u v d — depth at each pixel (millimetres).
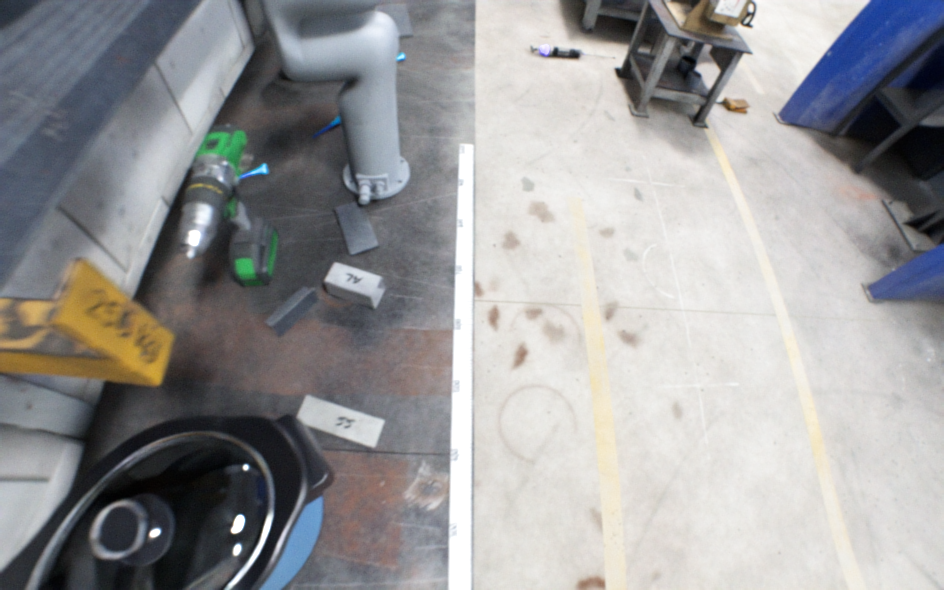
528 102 2302
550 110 2284
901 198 2319
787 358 1685
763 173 2243
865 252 2047
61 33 261
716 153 2270
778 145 2402
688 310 1752
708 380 1610
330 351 622
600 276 1791
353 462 553
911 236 2132
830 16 3606
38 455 525
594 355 1623
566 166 2080
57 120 248
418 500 538
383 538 512
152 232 797
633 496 1390
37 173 237
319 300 656
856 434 1539
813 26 3445
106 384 561
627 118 2323
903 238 2140
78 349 207
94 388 638
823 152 2444
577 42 2694
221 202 483
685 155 2224
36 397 450
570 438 1471
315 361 613
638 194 2038
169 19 345
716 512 1373
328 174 780
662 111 2400
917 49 2040
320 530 498
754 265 1906
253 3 1018
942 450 1530
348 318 648
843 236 2084
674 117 2386
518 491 1376
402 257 706
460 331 652
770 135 2443
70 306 173
